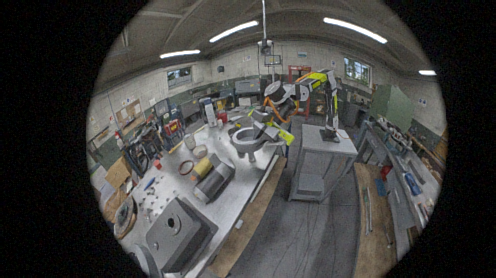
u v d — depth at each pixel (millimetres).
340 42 1448
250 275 236
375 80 1490
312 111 3290
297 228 729
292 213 898
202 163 288
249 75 3393
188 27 848
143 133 688
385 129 471
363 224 351
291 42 2180
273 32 2120
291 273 244
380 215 295
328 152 556
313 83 325
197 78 3221
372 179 742
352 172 1217
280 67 2867
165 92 2023
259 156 483
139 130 646
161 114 1254
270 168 1200
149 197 176
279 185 1242
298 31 1832
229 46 2820
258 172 403
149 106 1520
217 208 260
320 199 878
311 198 911
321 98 2920
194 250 94
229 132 598
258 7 1077
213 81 4059
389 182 280
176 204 176
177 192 273
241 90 3214
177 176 346
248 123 796
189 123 3298
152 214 119
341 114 2864
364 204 533
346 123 2483
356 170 957
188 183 327
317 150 574
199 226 152
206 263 72
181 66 2189
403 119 411
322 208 878
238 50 2839
